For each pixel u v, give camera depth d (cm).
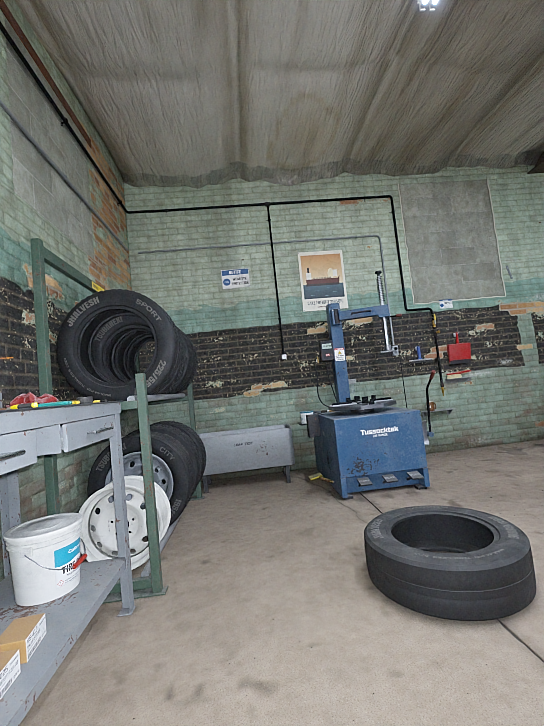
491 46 254.0
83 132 288.2
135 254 383.7
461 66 275.7
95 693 111.3
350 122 335.3
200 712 100.8
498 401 401.3
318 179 404.1
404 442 272.9
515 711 91.4
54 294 219.3
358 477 278.4
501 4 227.9
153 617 147.5
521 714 90.4
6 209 180.1
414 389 394.9
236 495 308.8
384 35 247.7
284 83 279.9
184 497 223.9
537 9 227.4
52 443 112.0
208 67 259.4
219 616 143.6
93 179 302.5
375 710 95.9
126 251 375.0
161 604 156.3
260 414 380.9
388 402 290.5
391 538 152.4
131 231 385.6
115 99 279.1
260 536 217.7
